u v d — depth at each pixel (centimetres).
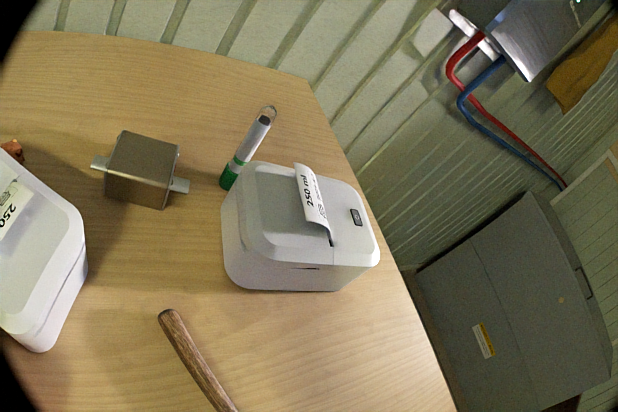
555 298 114.6
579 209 140.1
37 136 17.5
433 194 105.5
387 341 26.5
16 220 10.2
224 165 28.3
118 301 16.3
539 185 148.5
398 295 30.9
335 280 24.5
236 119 33.1
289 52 44.3
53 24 23.3
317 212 21.2
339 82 52.8
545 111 83.9
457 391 144.3
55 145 18.4
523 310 127.2
